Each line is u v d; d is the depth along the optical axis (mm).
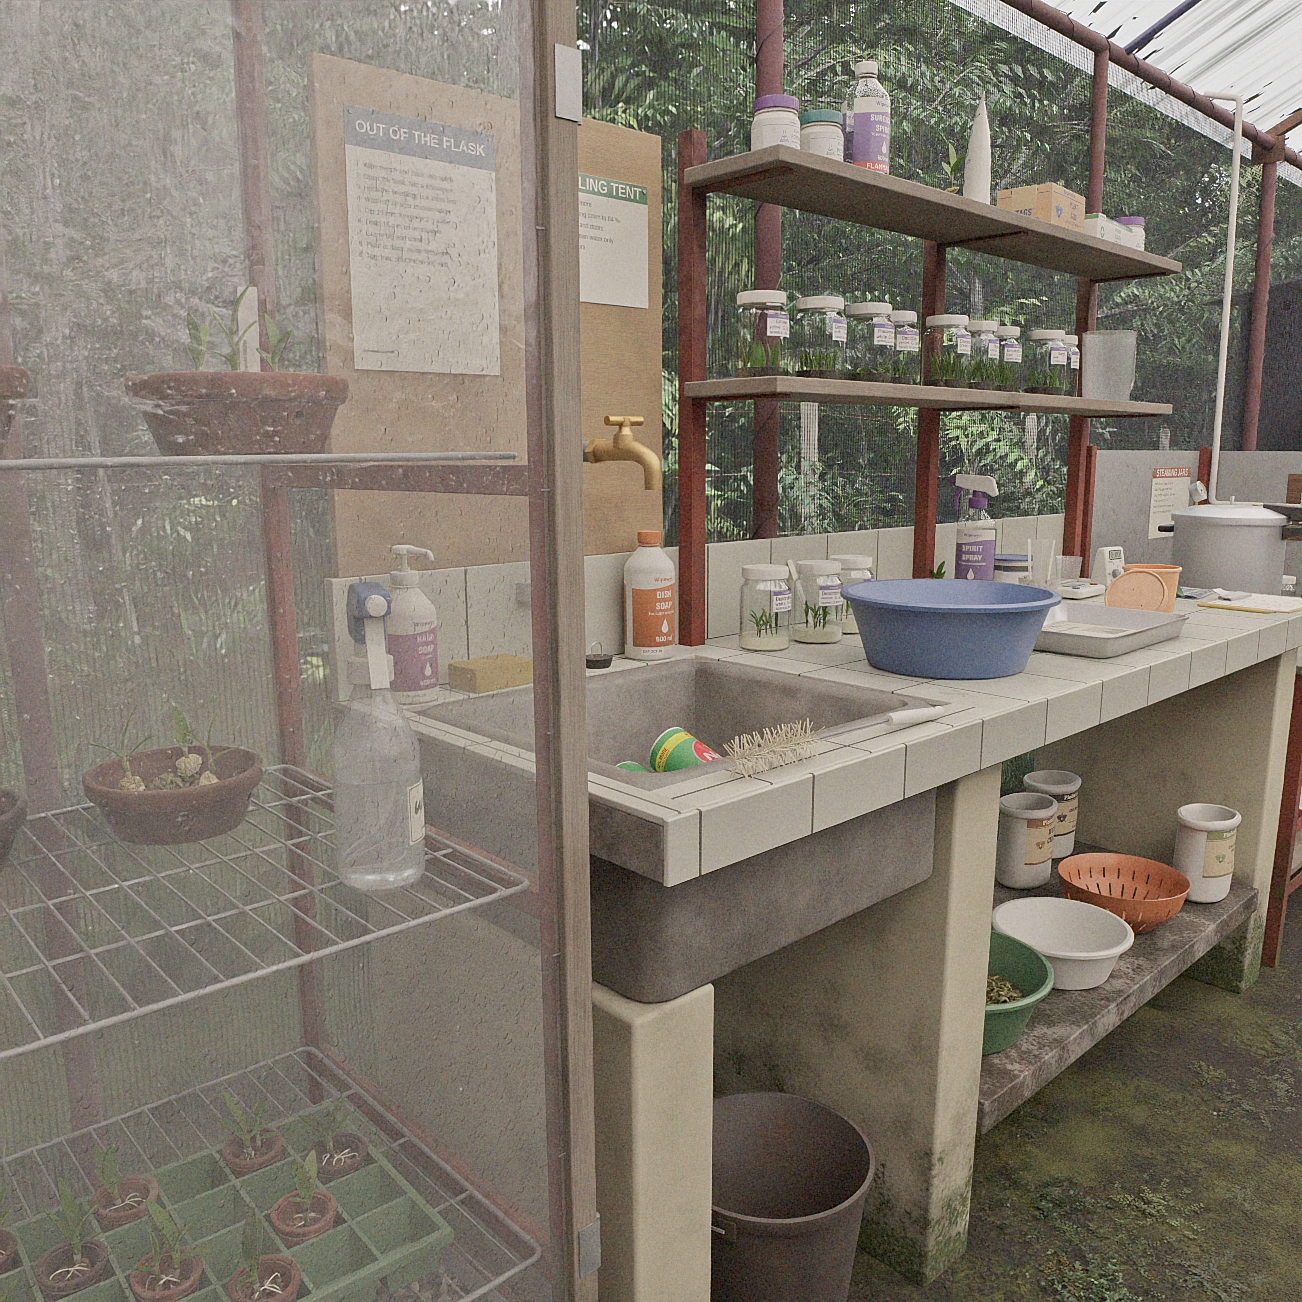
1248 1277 1472
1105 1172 1708
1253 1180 1676
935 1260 1481
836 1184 1444
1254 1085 1931
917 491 2074
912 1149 1458
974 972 1430
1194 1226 1579
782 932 1133
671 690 1536
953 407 1987
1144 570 1847
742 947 1091
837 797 1049
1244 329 3393
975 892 1400
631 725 1493
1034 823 2192
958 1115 1460
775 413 1867
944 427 2319
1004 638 1394
